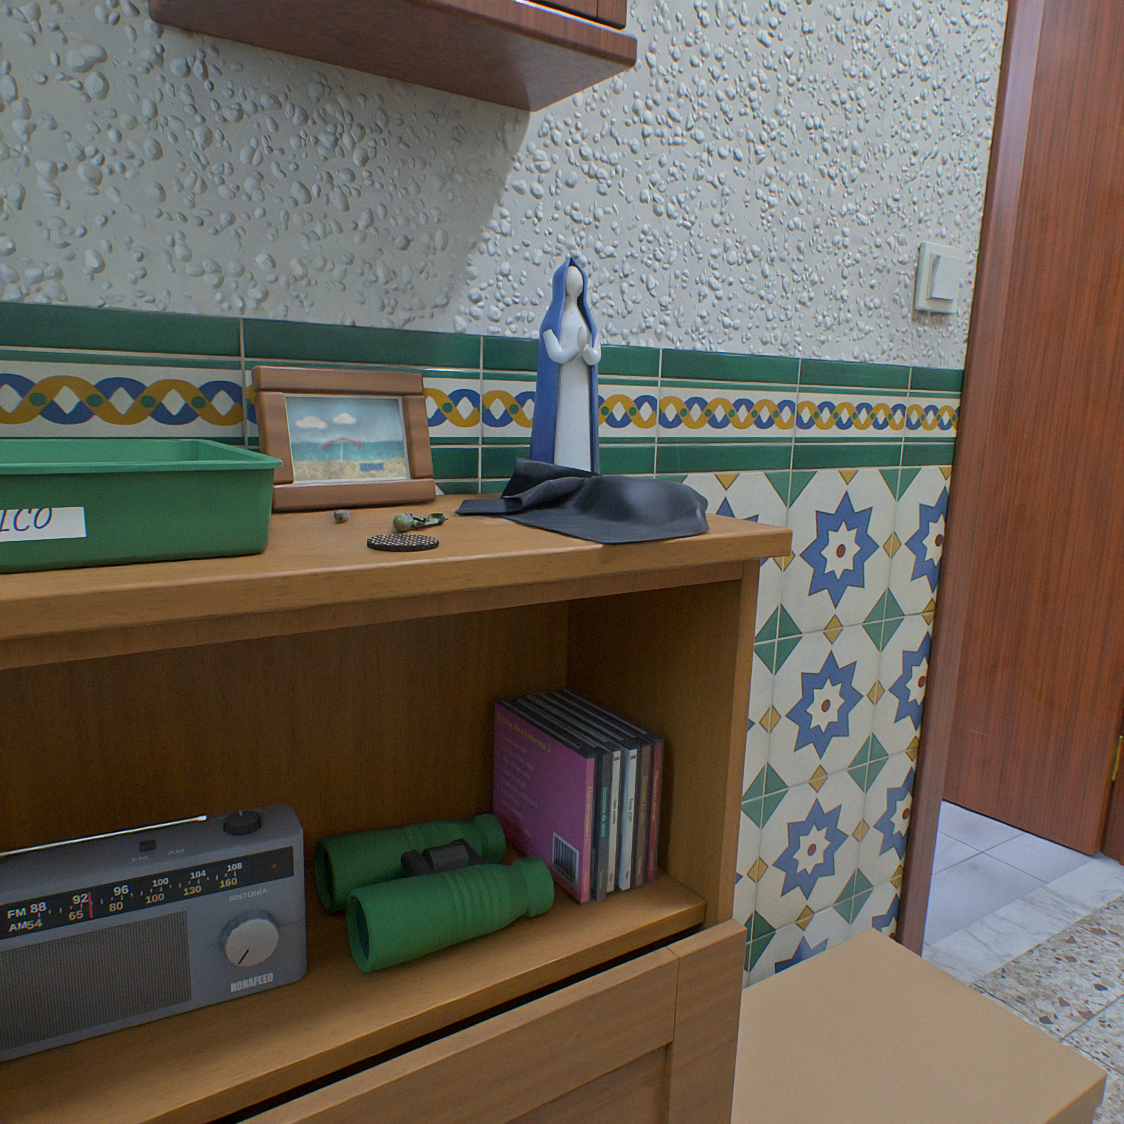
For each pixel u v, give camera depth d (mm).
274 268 650
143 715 628
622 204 807
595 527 577
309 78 639
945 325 1104
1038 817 1967
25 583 379
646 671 730
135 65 579
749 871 1089
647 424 871
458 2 546
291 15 558
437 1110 540
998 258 1119
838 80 927
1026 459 1908
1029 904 1709
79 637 397
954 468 1163
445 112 700
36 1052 509
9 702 580
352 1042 532
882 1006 1021
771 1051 945
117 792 628
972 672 2050
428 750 765
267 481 449
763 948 1134
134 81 580
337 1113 500
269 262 647
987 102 1069
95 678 606
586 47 601
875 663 1155
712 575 611
